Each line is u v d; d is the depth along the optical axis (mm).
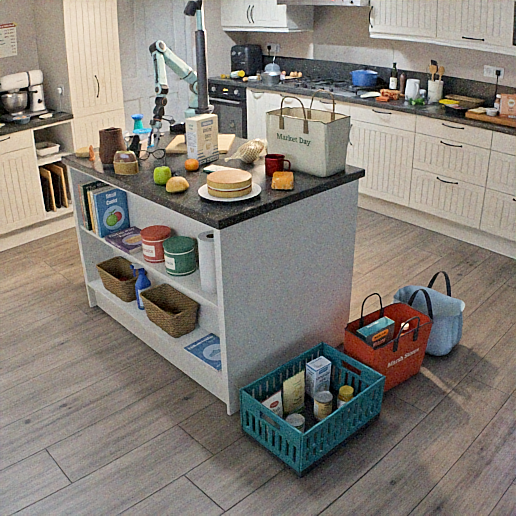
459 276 3325
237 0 4862
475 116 3391
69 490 1845
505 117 3345
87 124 3888
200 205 1953
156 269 2345
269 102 4713
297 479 1921
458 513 1718
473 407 2230
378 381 2075
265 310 2187
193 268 2303
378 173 4107
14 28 3736
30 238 3922
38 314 2984
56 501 1790
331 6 4549
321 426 1882
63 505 1776
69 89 3695
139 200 2613
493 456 1954
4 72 3815
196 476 1938
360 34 4442
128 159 2293
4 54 3759
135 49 4603
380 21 3856
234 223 1876
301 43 4956
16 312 3001
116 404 2306
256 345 2219
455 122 3459
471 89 3866
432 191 3798
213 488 1885
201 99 2515
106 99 3932
